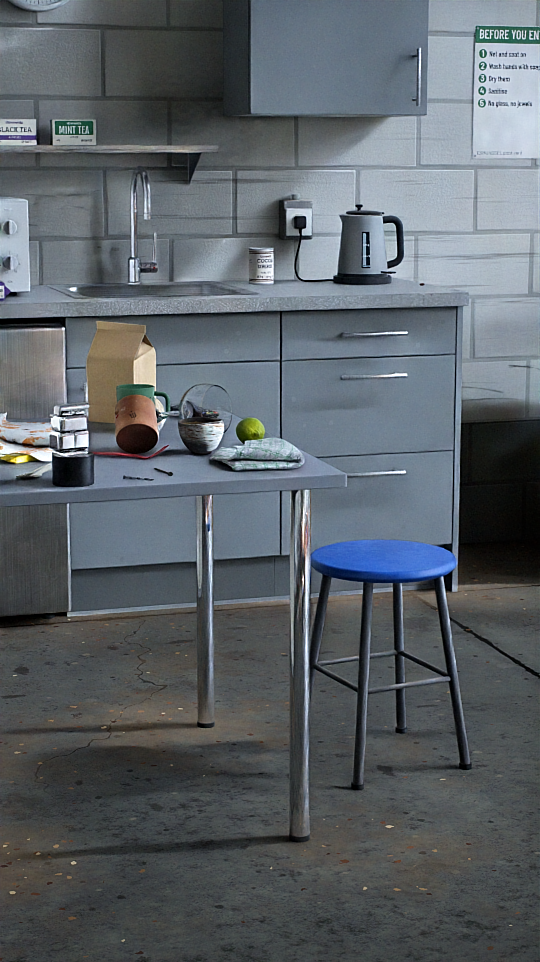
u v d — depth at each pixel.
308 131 5.503
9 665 4.538
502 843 3.375
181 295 4.932
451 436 5.198
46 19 5.204
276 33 5.109
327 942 2.953
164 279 5.452
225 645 4.722
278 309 4.927
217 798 3.608
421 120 5.607
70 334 4.806
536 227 5.791
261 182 5.487
